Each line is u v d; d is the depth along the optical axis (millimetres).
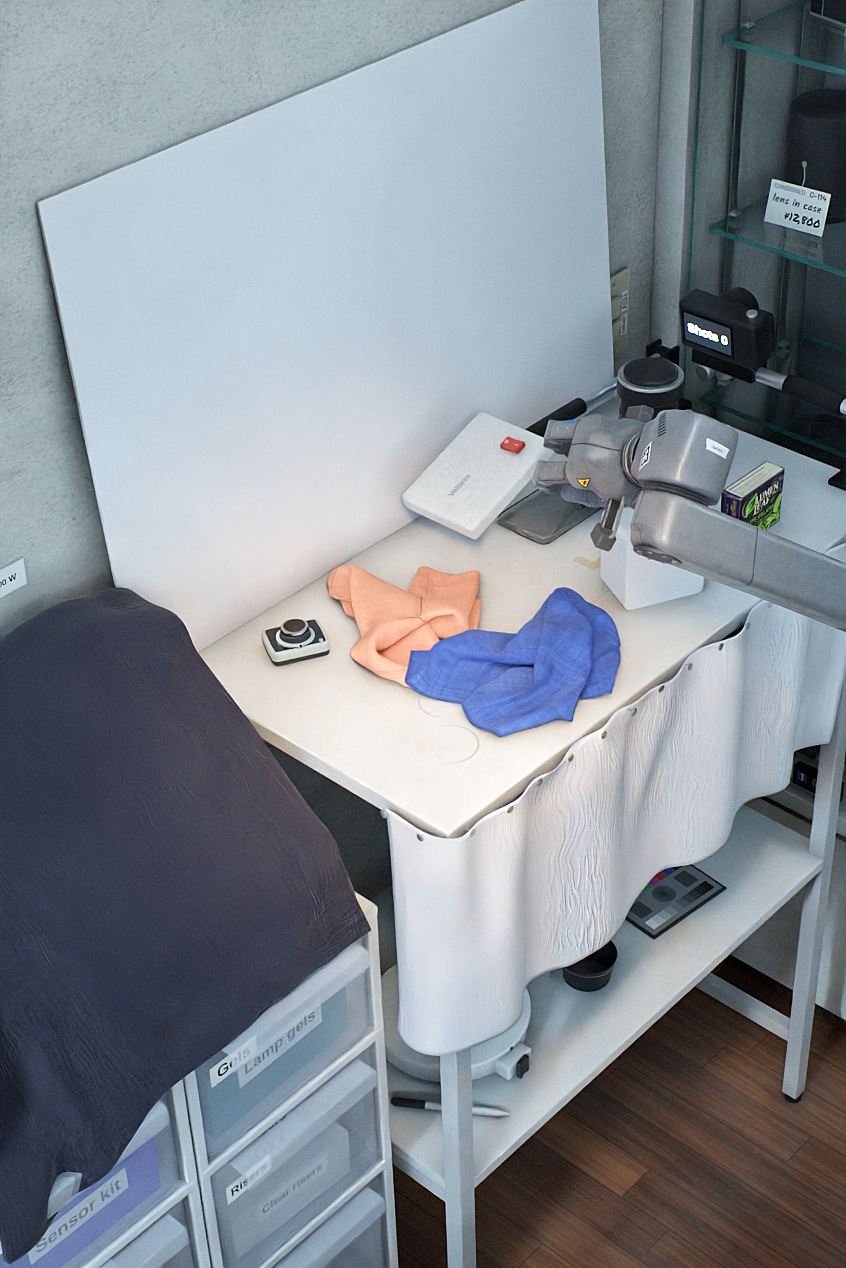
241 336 2089
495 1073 2450
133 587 2091
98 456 1998
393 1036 2452
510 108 2282
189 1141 1992
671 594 2241
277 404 2160
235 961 1951
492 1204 2902
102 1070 1863
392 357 2271
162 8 1872
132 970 1871
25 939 1865
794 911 3032
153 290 1982
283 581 2258
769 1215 2872
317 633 2187
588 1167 2950
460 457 2320
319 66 2052
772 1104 3034
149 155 1927
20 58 1776
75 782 1911
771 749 2400
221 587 2188
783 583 1923
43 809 1887
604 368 2575
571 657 2140
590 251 2475
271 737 2090
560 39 2307
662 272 2641
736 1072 3086
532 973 2207
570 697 2083
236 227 2035
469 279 2325
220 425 2108
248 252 2058
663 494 1882
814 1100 3037
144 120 1909
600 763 2093
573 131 2377
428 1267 2820
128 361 1987
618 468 1990
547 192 2378
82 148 1867
